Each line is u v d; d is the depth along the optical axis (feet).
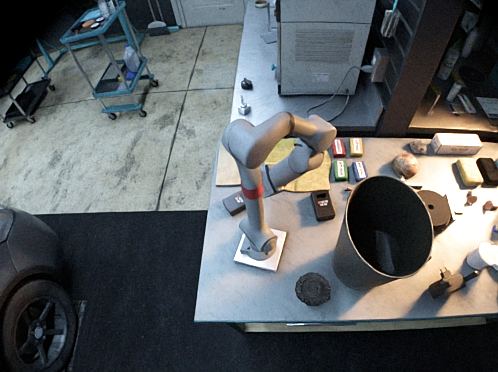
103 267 5.986
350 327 4.645
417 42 2.525
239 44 9.964
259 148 1.524
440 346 5.090
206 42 10.131
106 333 5.331
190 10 10.148
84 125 8.196
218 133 7.772
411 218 2.248
